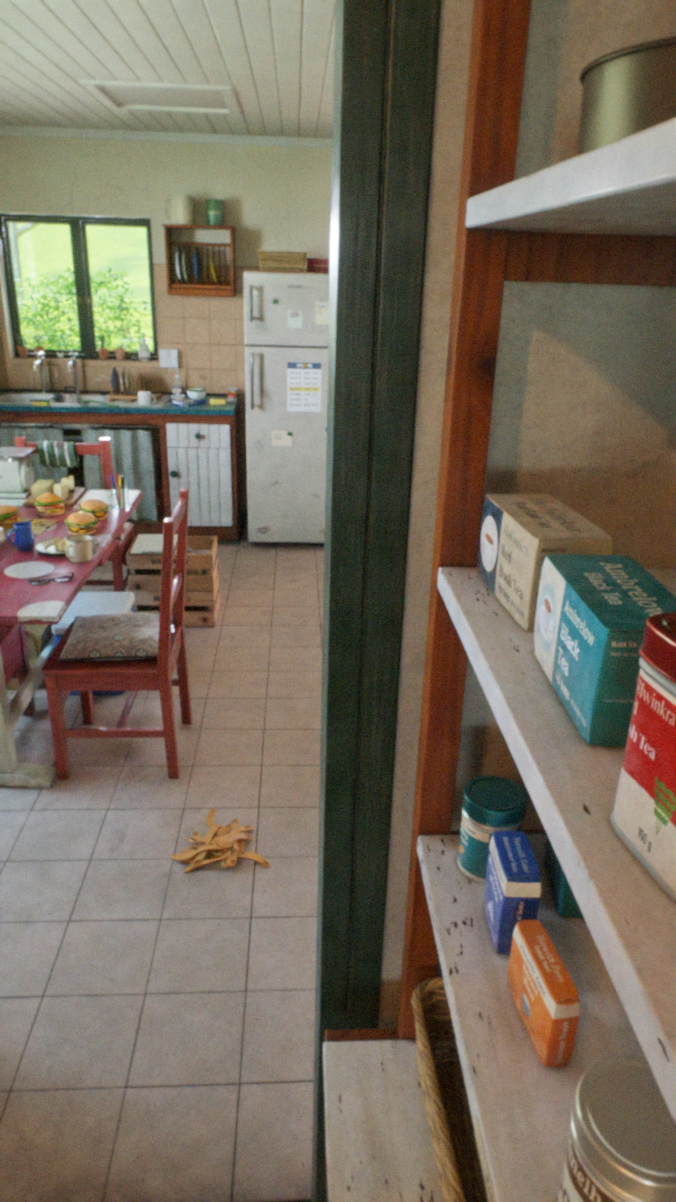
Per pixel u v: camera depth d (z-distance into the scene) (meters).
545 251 0.686
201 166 5.143
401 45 0.711
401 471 0.858
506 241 0.678
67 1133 1.760
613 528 0.913
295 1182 1.680
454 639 0.818
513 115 0.643
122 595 3.709
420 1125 0.927
